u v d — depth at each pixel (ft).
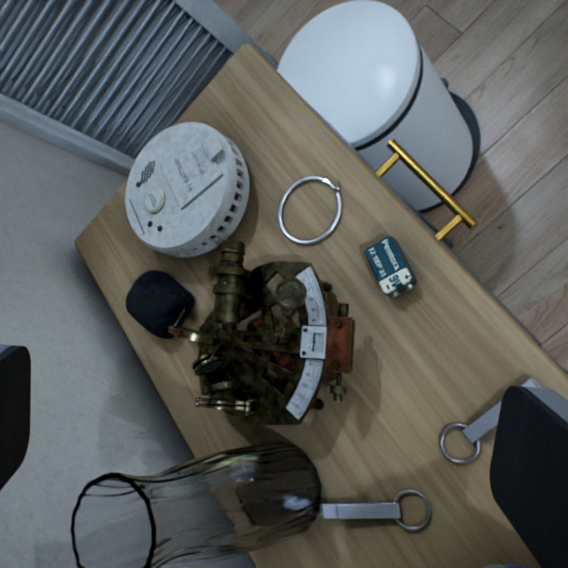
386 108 3.104
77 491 1.532
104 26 3.367
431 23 4.606
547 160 4.024
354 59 3.220
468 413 1.497
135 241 2.158
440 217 4.327
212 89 2.091
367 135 3.153
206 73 3.756
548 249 3.933
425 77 3.220
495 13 4.366
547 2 4.192
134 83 3.504
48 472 1.508
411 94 3.118
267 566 1.701
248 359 1.842
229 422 1.840
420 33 4.639
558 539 0.281
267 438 1.766
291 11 5.295
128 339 2.117
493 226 4.132
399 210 1.678
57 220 2.500
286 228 1.849
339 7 3.342
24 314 1.892
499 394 1.468
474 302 1.533
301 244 1.814
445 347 1.551
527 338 1.472
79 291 2.226
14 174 2.515
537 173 4.043
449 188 4.186
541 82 4.125
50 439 1.593
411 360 1.590
